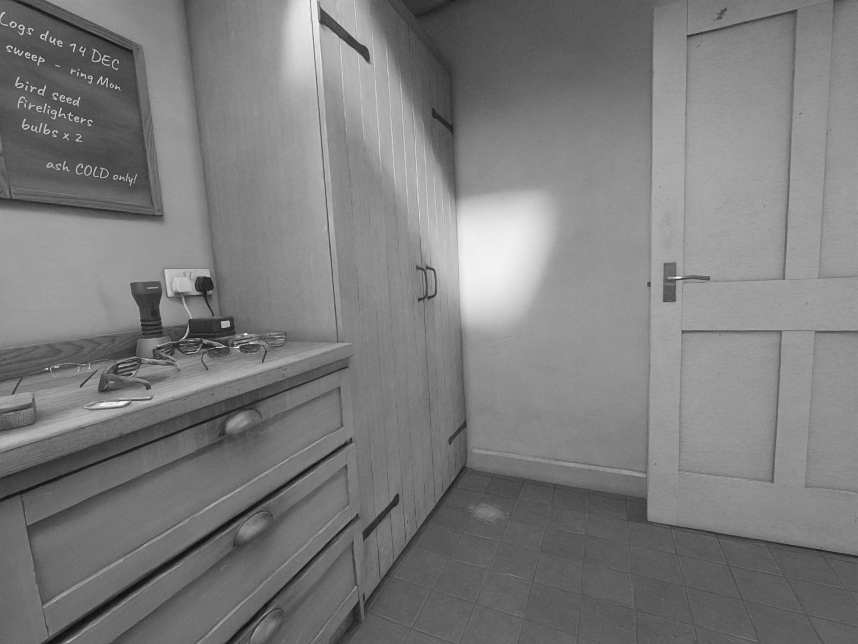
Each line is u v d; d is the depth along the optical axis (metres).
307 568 0.975
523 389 1.969
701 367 1.476
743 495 1.465
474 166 1.927
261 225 1.201
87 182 0.985
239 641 0.783
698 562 1.382
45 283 0.918
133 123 1.082
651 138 1.457
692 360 1.485
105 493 0.580
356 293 1.187
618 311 1.740
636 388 1.750
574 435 1.892
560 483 1.935
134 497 0.616
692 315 1.454
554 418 1.922
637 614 1.188
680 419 1.526
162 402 0.630
